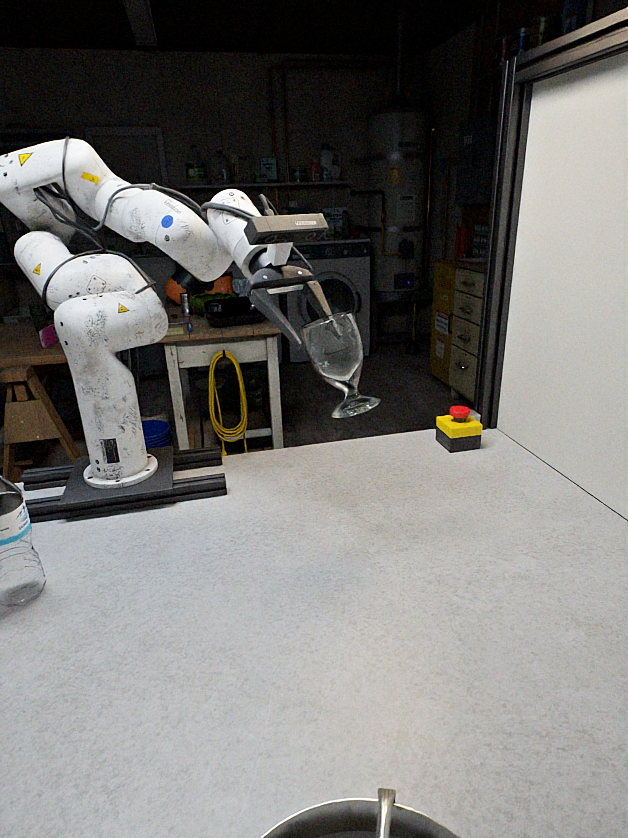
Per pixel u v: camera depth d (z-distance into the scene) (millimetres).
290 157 4606
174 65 4200
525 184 994
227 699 564
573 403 933
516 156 986
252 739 522
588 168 840
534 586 710
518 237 1032
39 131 3920
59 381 4251
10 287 4394
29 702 571
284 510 901
